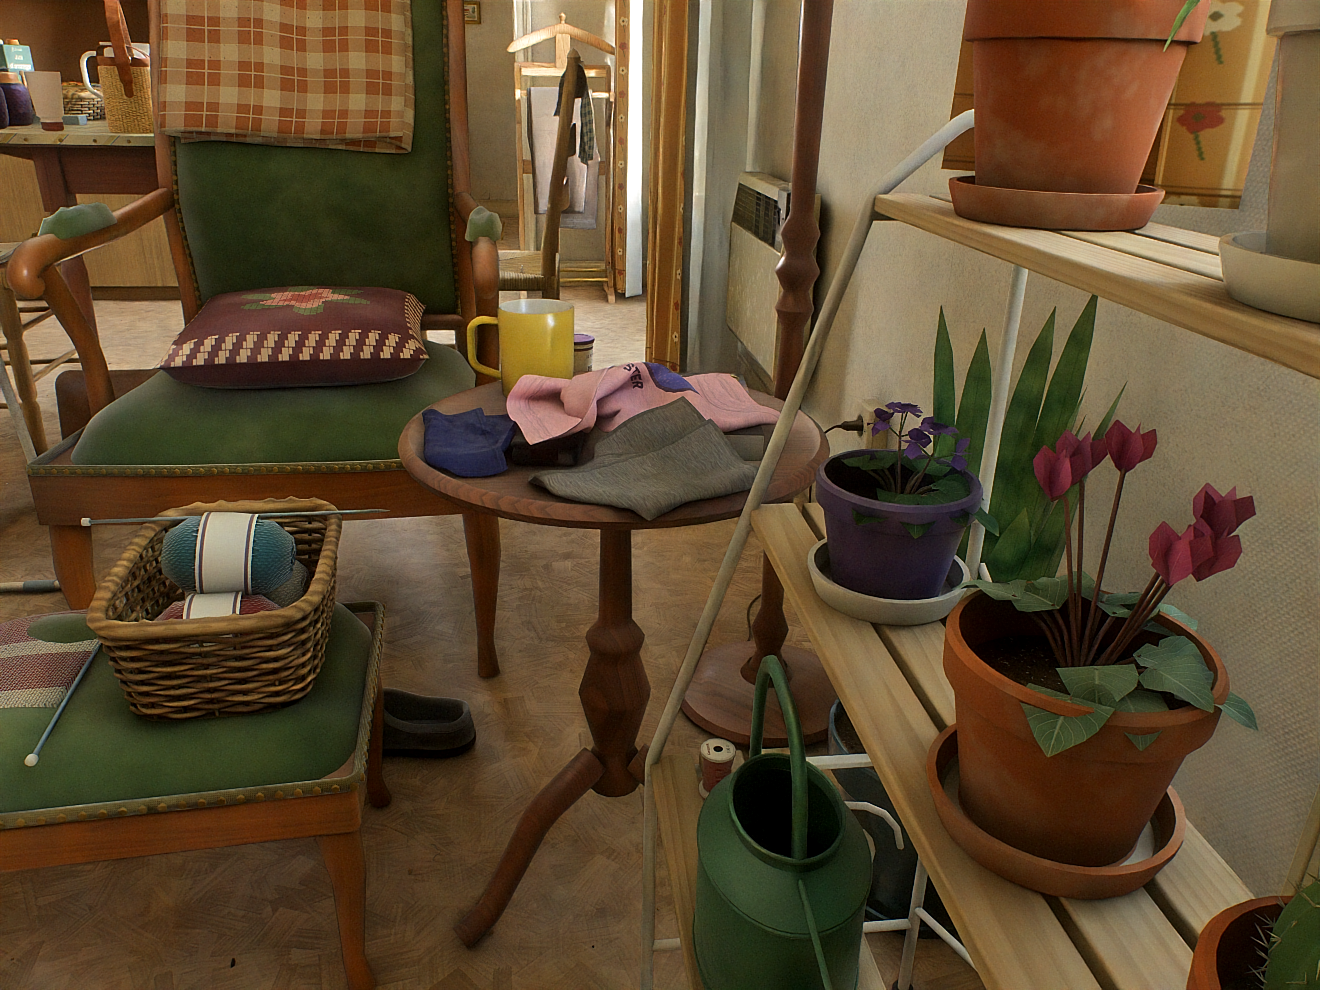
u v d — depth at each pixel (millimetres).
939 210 607
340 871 929
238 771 876
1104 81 501
